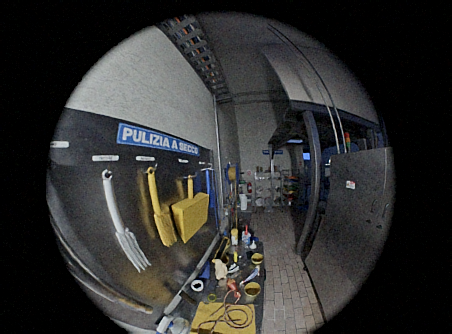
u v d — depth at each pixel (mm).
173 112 389
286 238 1625
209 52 260
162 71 209
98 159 98
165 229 276
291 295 429
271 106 2839
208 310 212
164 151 332
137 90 157
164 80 251
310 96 627
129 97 143
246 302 252
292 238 1553
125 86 105
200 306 235
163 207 326
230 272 491
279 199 3089
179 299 268
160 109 303
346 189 360
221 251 621
